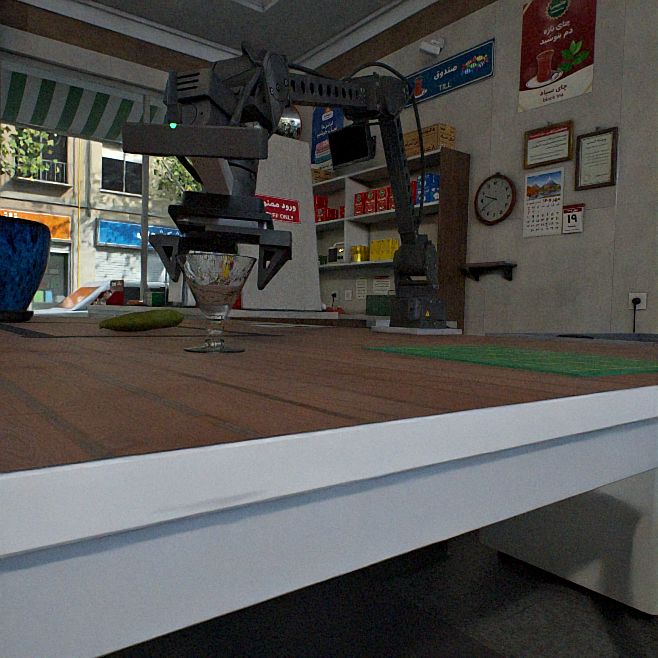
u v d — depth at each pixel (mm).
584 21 3094
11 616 163
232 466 194
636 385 392
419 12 4079
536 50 3328
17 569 164
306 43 4954
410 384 362
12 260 1196
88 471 165
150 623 189
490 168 3590
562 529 1859
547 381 401
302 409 260
